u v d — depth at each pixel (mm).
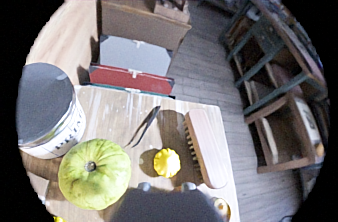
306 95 1577
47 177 194
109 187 160
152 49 795
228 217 256
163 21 800
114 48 759
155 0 790
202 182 274
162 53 823
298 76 1153
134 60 838
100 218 198
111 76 652
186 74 1744
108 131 264
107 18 756
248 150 1558
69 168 157
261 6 1552
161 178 260
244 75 1831
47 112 150
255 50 2175
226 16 3301
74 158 165
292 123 1815
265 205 1318
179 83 1634
